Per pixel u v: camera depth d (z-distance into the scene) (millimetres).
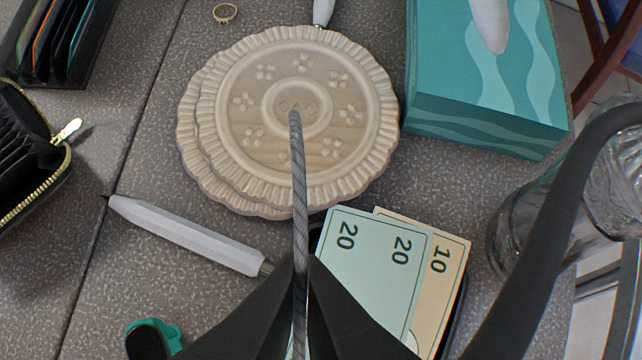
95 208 309
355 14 319
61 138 327
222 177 273
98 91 347
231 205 271
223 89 289
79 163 326
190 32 348
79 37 331
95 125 335
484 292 224
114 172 317
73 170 273
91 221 306
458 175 255
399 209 259
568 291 203
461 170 256
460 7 245
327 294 94
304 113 274
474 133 245
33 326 287
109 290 285
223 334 82
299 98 278
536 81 213
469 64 229
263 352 79
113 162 320
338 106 270
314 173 258
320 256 245
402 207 258
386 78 267
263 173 264
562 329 195
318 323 91
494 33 244
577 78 982
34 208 262
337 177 254
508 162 248
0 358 283
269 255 269
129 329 221
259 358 76
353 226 247
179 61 339
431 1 252
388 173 269
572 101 795
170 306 272
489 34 245
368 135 255
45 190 261
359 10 320
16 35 400
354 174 251
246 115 283
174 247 285
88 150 329
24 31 323
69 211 313
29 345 282
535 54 219
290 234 271
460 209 247
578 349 726
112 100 340
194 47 341
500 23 245
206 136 284
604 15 625
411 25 276
